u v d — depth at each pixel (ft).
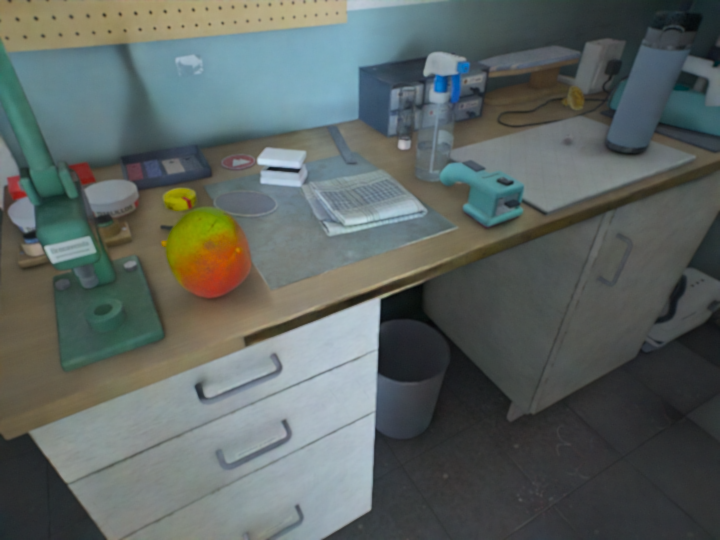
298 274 2.232
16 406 1.649
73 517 4.172
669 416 5.027
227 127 3.414
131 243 2.435
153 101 3.083
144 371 1.782
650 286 4.232
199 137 3.353
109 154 3.126
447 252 2.393
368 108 3.703
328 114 3.763
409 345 4.913
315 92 3.606
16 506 4.254
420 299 5.791
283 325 2.015
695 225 3.958
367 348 2.595
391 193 2.723
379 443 4.726
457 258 2.383
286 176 2.919
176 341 1.891
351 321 2.395
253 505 2.892
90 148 3.053
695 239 4.133
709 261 5.973
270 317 2.003
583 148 3.335
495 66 3.922
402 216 2.597
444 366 4.251
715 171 3.337
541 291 3.952
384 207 2.570
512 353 4.548
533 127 3.758
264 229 2.543
